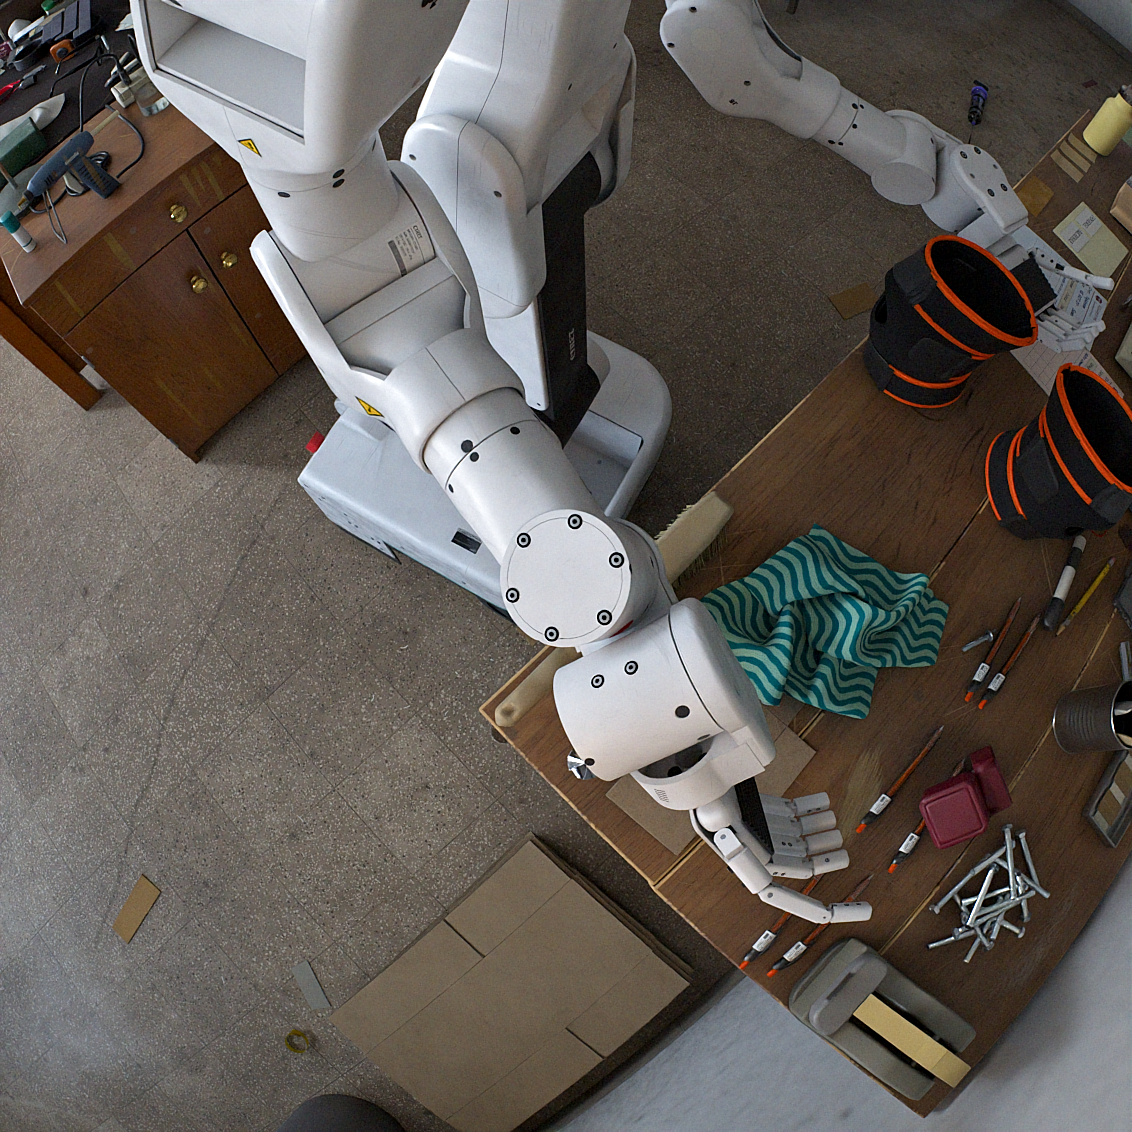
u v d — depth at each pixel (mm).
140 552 1529
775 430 721
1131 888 576
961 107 2094
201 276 1143
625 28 2088
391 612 1516
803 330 1738
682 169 1877
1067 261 827
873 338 692
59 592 1493
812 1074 796
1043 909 592
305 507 1571
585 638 391
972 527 703
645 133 1916
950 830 574
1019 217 614
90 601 1491
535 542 401
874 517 701
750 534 691
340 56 201
